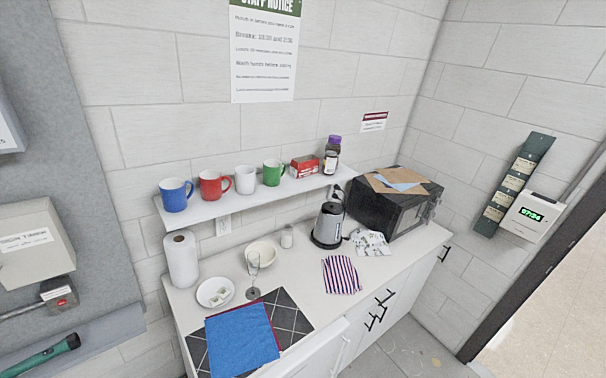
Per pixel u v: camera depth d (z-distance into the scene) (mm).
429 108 1614
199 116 899
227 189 972
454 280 1739
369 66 1279
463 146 1507
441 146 1608
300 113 1159
